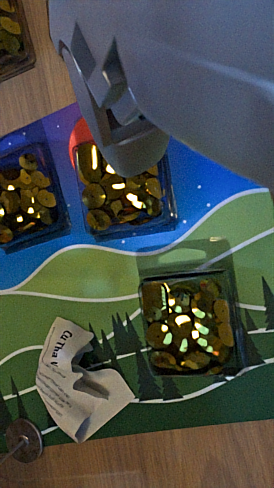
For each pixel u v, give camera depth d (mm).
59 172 266
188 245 238
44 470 292
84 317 268
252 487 240
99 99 86
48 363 257
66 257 269
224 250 231
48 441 284
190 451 252
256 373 230
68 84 263
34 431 284
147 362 254
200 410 244
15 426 289
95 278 262
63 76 264
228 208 229
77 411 258
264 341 227
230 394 236
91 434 269
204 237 235
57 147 265
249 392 232
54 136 265
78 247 265
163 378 251
